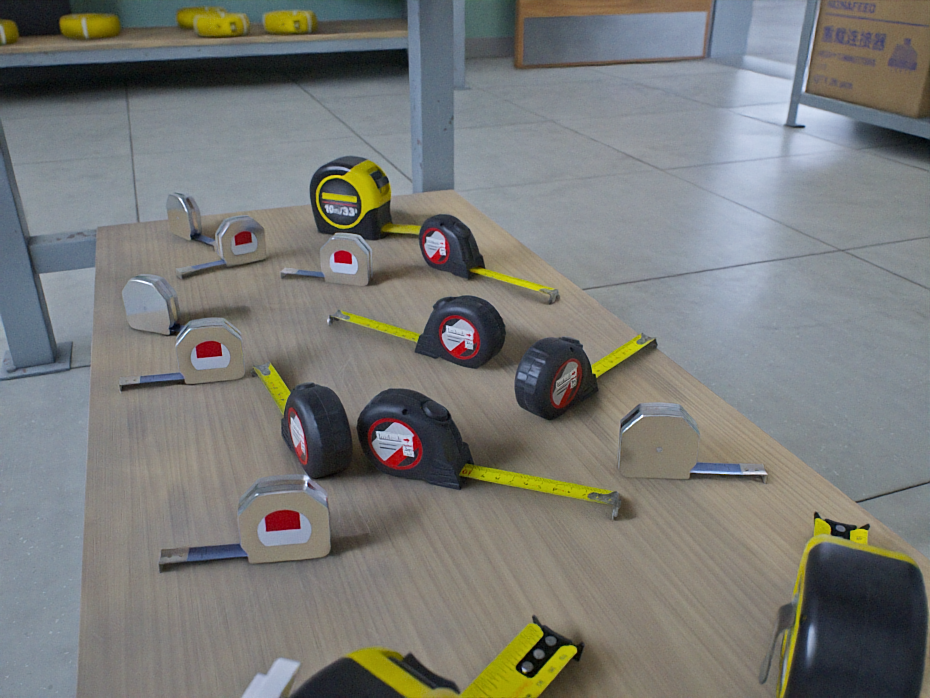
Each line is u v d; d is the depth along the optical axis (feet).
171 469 1.924
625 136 7.698
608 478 1.896
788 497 1.834
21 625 2.320
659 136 7.700
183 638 1.469
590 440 2.035
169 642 1.461
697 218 5.550
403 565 1.637
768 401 3.417
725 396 3.452
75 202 5.846
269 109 8.792
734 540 1.705
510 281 2.876
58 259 3.500
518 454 1.981
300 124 8.134
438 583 1.593
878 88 7.129
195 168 6.663
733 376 3.606
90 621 1.504
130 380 2.253
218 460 1.957
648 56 11.735
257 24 10.486
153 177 6.425
